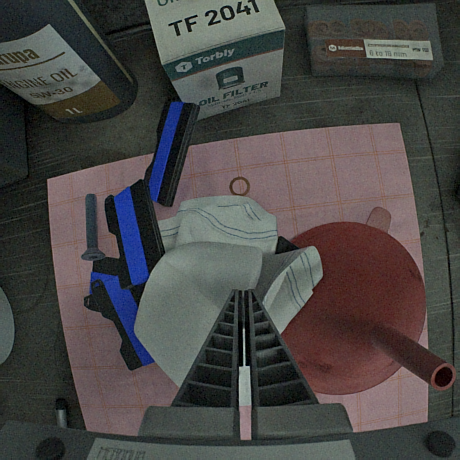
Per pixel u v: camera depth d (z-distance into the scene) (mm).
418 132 286
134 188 281
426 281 290
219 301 189
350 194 291
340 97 291
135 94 296
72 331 313
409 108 286
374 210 287
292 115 294
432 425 59
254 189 297
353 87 289
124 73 263
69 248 311
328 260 250
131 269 275
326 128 291
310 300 239
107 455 55
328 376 251
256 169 296
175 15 195
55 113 276
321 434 70
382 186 289
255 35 192
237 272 189
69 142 310
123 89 273
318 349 234
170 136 258
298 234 295
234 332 123
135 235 275
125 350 294
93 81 235
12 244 318
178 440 60
